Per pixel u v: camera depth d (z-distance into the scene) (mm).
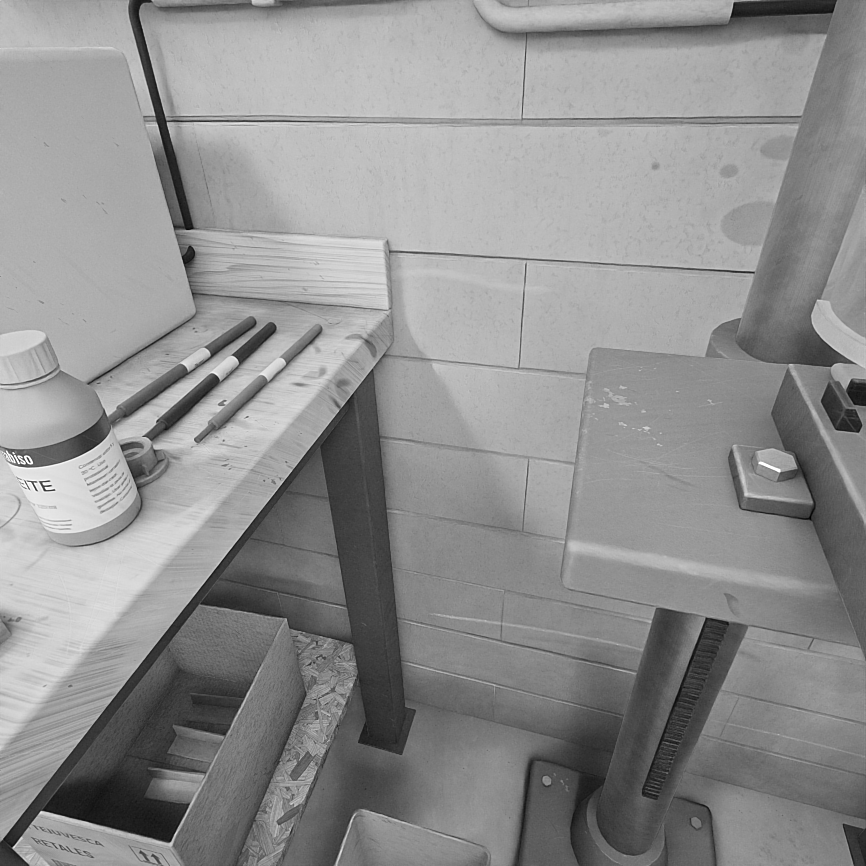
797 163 358
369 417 707
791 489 249
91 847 674
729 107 489
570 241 586
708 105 493
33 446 313
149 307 586
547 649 952
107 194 520
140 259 567
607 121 521
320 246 643
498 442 749
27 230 452
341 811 999
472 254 621
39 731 274
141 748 896
